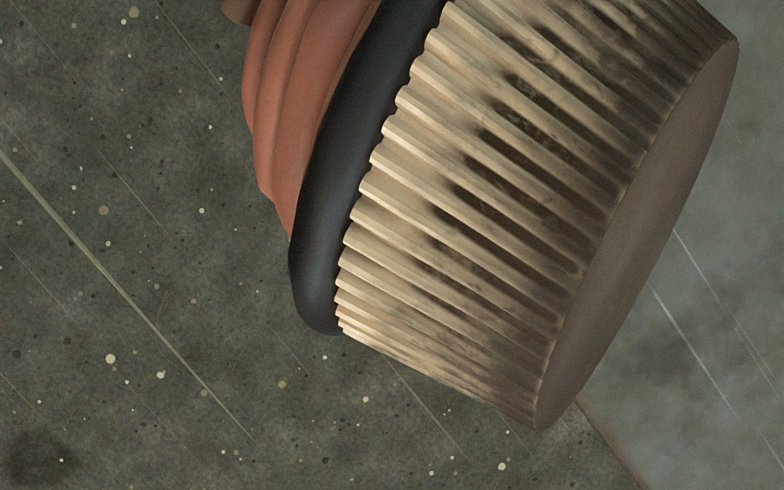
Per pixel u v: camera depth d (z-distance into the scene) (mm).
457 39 218
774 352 315
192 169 1245
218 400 1344
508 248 218
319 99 228
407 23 216
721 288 306
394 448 1395
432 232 220
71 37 1179
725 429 322
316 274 230
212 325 1310
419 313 229
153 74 1204
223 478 1380
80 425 1332
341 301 234
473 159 218
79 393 1318
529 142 216
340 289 234
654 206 240
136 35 1187
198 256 1280
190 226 1267
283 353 1334
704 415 319
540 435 1415
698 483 327
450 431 1397
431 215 221
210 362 1326
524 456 1422
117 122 1216
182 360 1320
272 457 1379
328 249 226
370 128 218
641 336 308
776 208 300
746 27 282
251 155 1248
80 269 1267
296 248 229
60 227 1247
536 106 216
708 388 316
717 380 316
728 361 314
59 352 1297
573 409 1408
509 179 217
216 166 1247
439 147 218
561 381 239
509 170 216
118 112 1213
